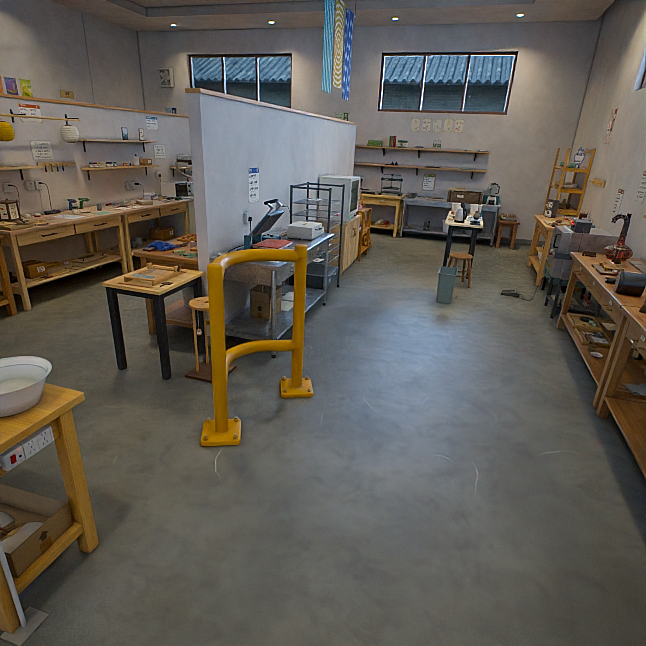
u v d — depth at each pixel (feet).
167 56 31.159
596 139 20.963
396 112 27.975
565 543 6.782
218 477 7.765
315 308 15.865
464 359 12.558
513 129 26.378
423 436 9.130
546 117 25.672
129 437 8.677
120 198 20.084
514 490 7.794
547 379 11.670
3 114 14.002
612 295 10.004
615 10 21.292
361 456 8.459
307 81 28.932
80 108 17.345
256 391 10.468
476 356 12.776
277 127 14.233
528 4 21.238
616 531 7.043
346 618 5.561
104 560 6.163
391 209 30.176
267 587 5.899
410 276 20.329
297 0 23.977
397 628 5.474
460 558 6.450
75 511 5.975
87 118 17.727
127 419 9.219
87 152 17.980
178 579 5.948
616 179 17.197
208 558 6.265
